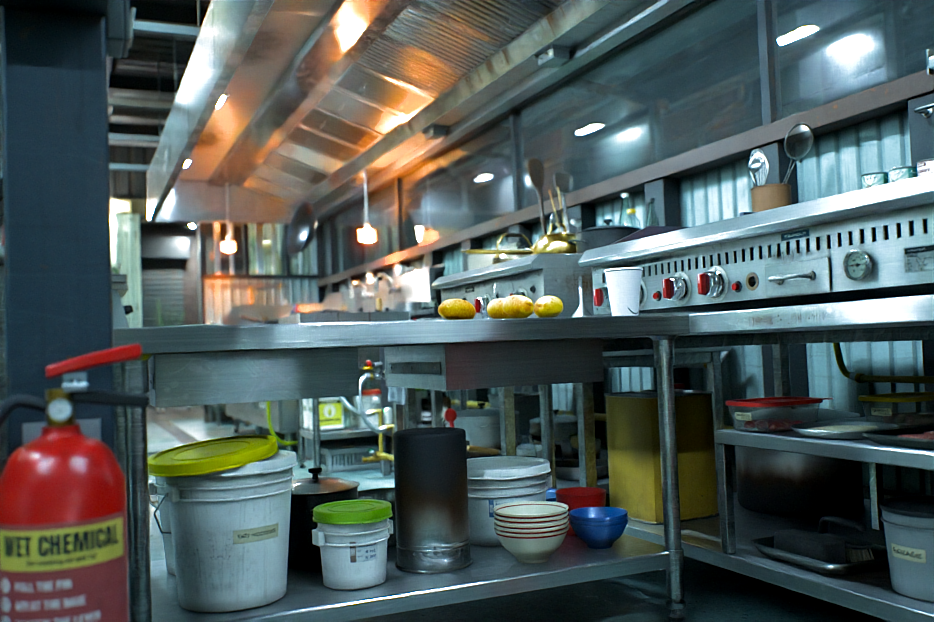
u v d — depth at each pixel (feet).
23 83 4.156
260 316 25.472
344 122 21.106
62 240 4.188
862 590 5.585
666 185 12.838
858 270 5.546
